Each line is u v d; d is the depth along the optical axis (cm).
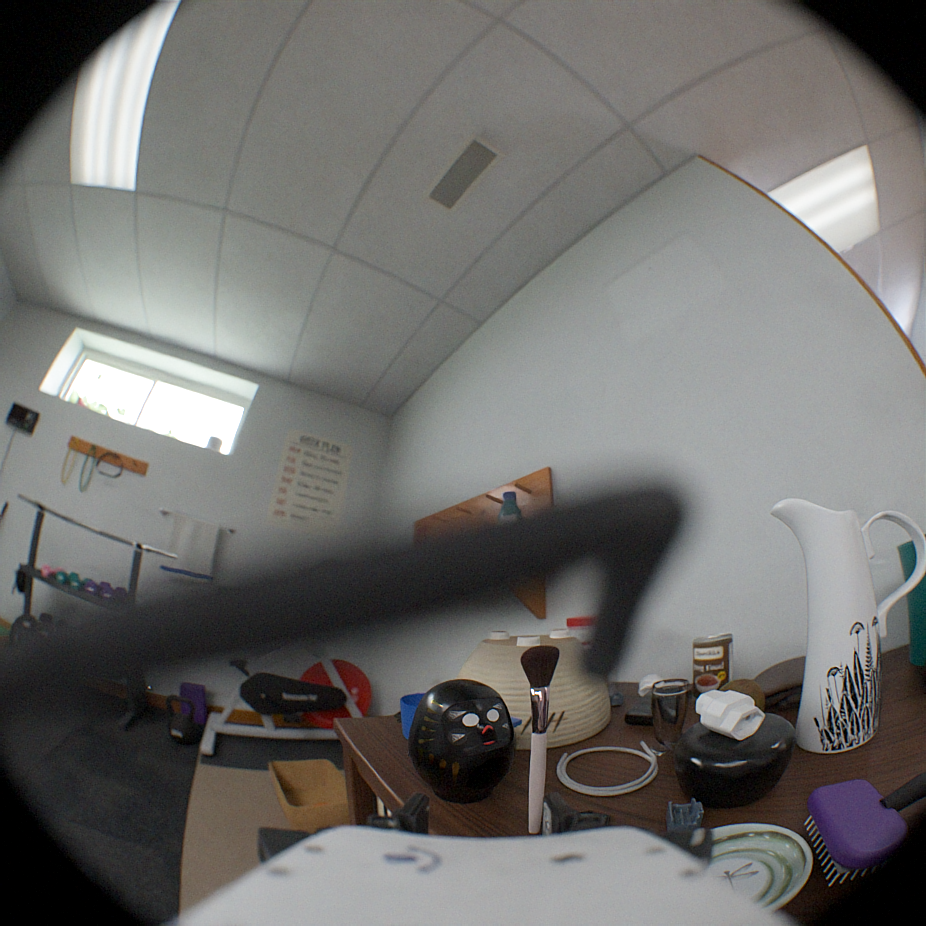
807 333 41.2
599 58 37.9
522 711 33.3
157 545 118.9
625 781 19.5
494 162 83.3
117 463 109.7
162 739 58.4
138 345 129.1
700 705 19.4
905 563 14.9
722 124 46.7
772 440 47.6
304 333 163.2
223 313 136.9
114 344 118.2
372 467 228.8
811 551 20.1
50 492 70.3
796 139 34.0
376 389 217.9
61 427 81.2
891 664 12.4
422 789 20.7
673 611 56.7
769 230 46.6
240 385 186.4
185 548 124.8
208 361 166.4
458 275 135.6
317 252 115.9
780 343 47.1
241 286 123.6
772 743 11.0
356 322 160.1
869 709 7.5
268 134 57.2
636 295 84.9
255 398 185.2
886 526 23.8
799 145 35.6
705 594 52.2
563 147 75.3
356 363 191.8
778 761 9.4
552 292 121.4
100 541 92.4
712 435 59.6
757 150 49.6
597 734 32.7
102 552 91.7
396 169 84.6
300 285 131.7
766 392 49.7
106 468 104.4
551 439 102.2
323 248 114.3
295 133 60.8
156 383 153.2
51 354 72.7
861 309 28.6
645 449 73.7
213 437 160.4
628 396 81.3
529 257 125.4
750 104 32.1
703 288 65.2
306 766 76.0
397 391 220.9
